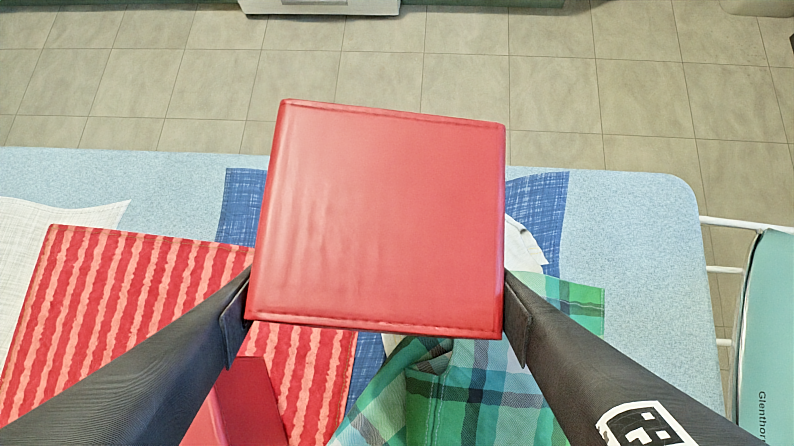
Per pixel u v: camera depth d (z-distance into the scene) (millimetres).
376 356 354
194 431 243
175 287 380
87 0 1649
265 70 1520
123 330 370
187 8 1633
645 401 82
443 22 1543
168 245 392
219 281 379
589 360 97
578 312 352
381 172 143
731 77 1413
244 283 140
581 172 396
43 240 403
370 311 132
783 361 309
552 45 1488
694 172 1316
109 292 381
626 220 379
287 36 1562
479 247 140
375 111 149
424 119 150
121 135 1471
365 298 132
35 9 1683
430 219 141
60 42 1620
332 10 1515
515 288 138
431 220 141
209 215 402
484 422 314
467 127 150
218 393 256
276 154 142
